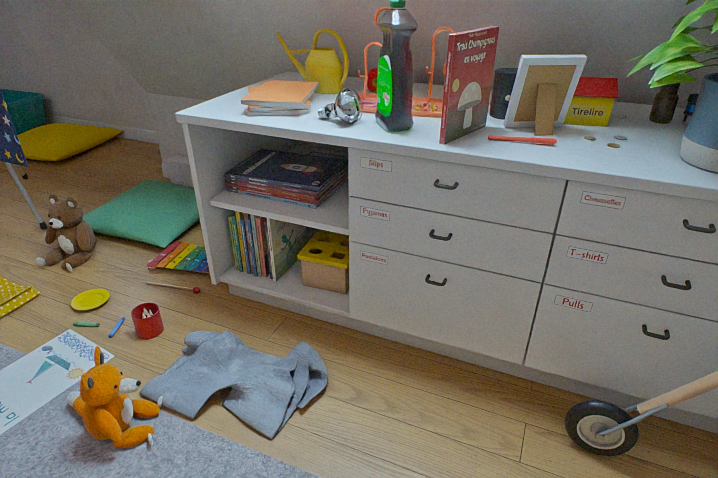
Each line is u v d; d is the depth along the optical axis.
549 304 1.036
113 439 1.016
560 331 1.056
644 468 1.014
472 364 1.276
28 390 1.198
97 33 1.853
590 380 1.083
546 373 1.196
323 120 1.132
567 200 0.917
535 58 0.967
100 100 2.832
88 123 2.948
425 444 1.067
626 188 0.865
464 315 1.140
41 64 2.890
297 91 1.233
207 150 1.298
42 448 1.058
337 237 1.454
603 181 0.863
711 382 0.867
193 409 1.122
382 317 1.248
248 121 1.127
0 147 1.350
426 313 1.183
